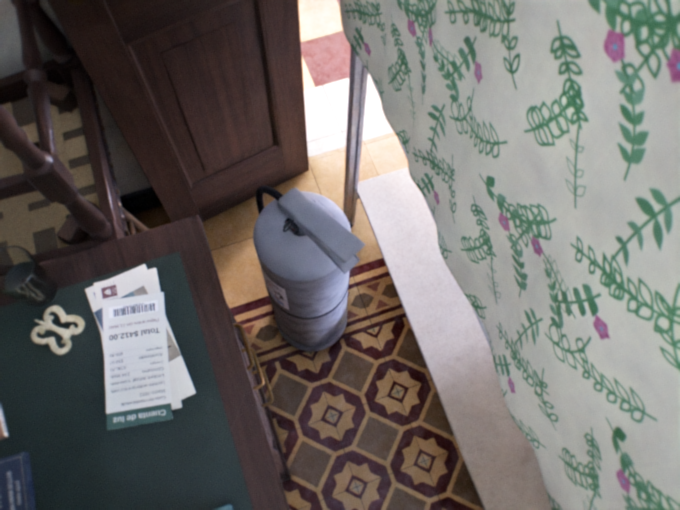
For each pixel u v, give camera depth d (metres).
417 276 1.625
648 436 0.542
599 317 0.550
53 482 0.928
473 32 0.638
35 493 0.922
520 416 0.823
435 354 1.551
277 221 1.246
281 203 1.142
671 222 0.421
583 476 0.694
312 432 1.697
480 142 0.679
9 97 1.268
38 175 0.866
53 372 0.988
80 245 1.095
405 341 1.794
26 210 1.178
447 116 0.779
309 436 1.693
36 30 1.153
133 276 1.045
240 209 1.939
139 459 0.942
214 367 0.996
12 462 0.922
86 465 0.938
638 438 0.560
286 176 1.940
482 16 0.609
